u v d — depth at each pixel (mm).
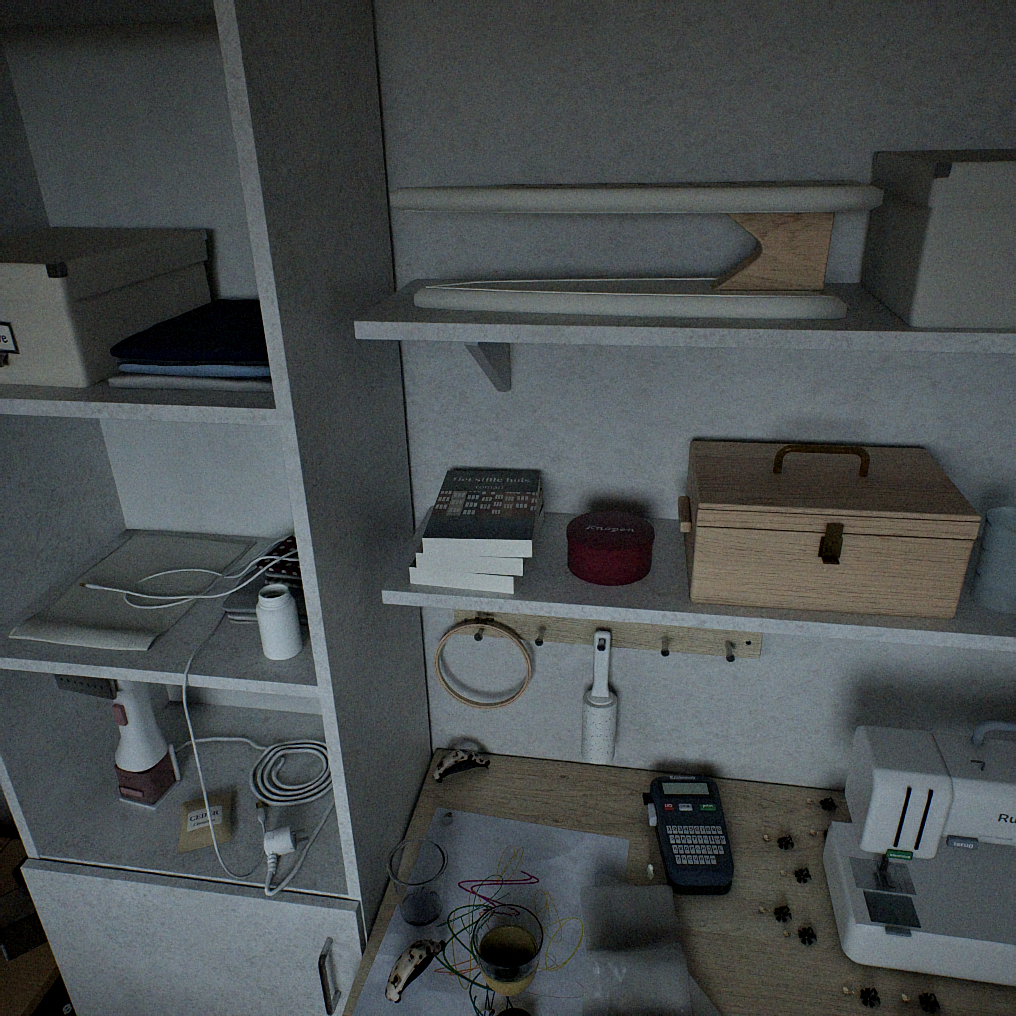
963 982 1058
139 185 1088
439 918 1153
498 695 1392
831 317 838
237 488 1268
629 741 1388
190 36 998
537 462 1193
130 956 1216
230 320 965
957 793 976
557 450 1180
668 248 1036
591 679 1346
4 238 1005
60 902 1186
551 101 986
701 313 857
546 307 887
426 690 1413
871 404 1079
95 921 1192
